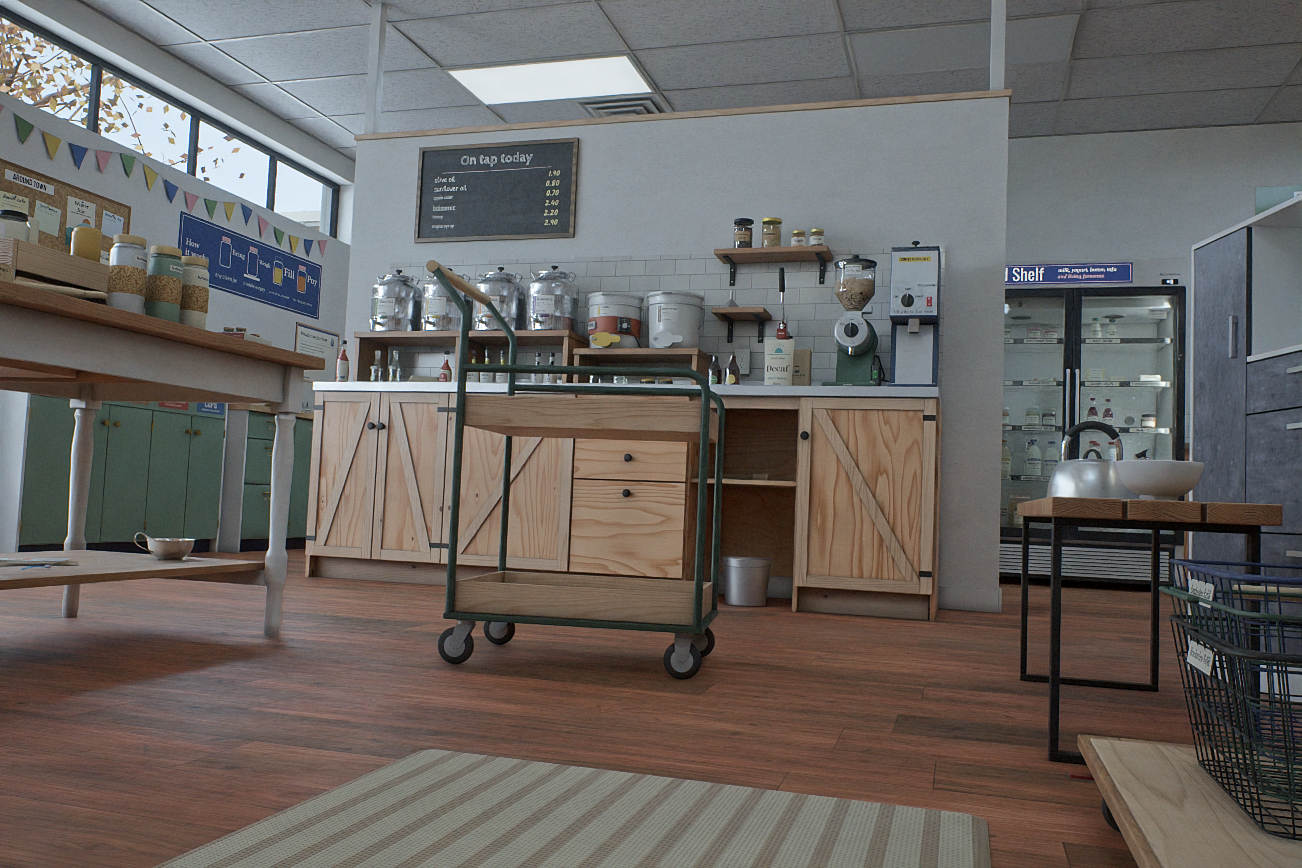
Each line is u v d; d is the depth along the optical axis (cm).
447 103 701.5
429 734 177.1
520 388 293.2
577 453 441.1
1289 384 251.9
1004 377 702.5
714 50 602.0
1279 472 254.4
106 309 219.9
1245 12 531.3
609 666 257.4
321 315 795.1
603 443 438.1
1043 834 135.6
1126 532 613.9
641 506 431.3
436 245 535.1
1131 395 679.1
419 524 459.0
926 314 423.8
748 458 477.6
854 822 134.7
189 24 597.4
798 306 477.6
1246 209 675.2
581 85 657.8
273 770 150.6
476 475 453.8
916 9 542.7
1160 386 622.9
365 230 547.8
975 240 458.5
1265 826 105.8
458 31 591.6
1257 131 676.7
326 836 120.7
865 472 406.3
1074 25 549.7
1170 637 376.5
